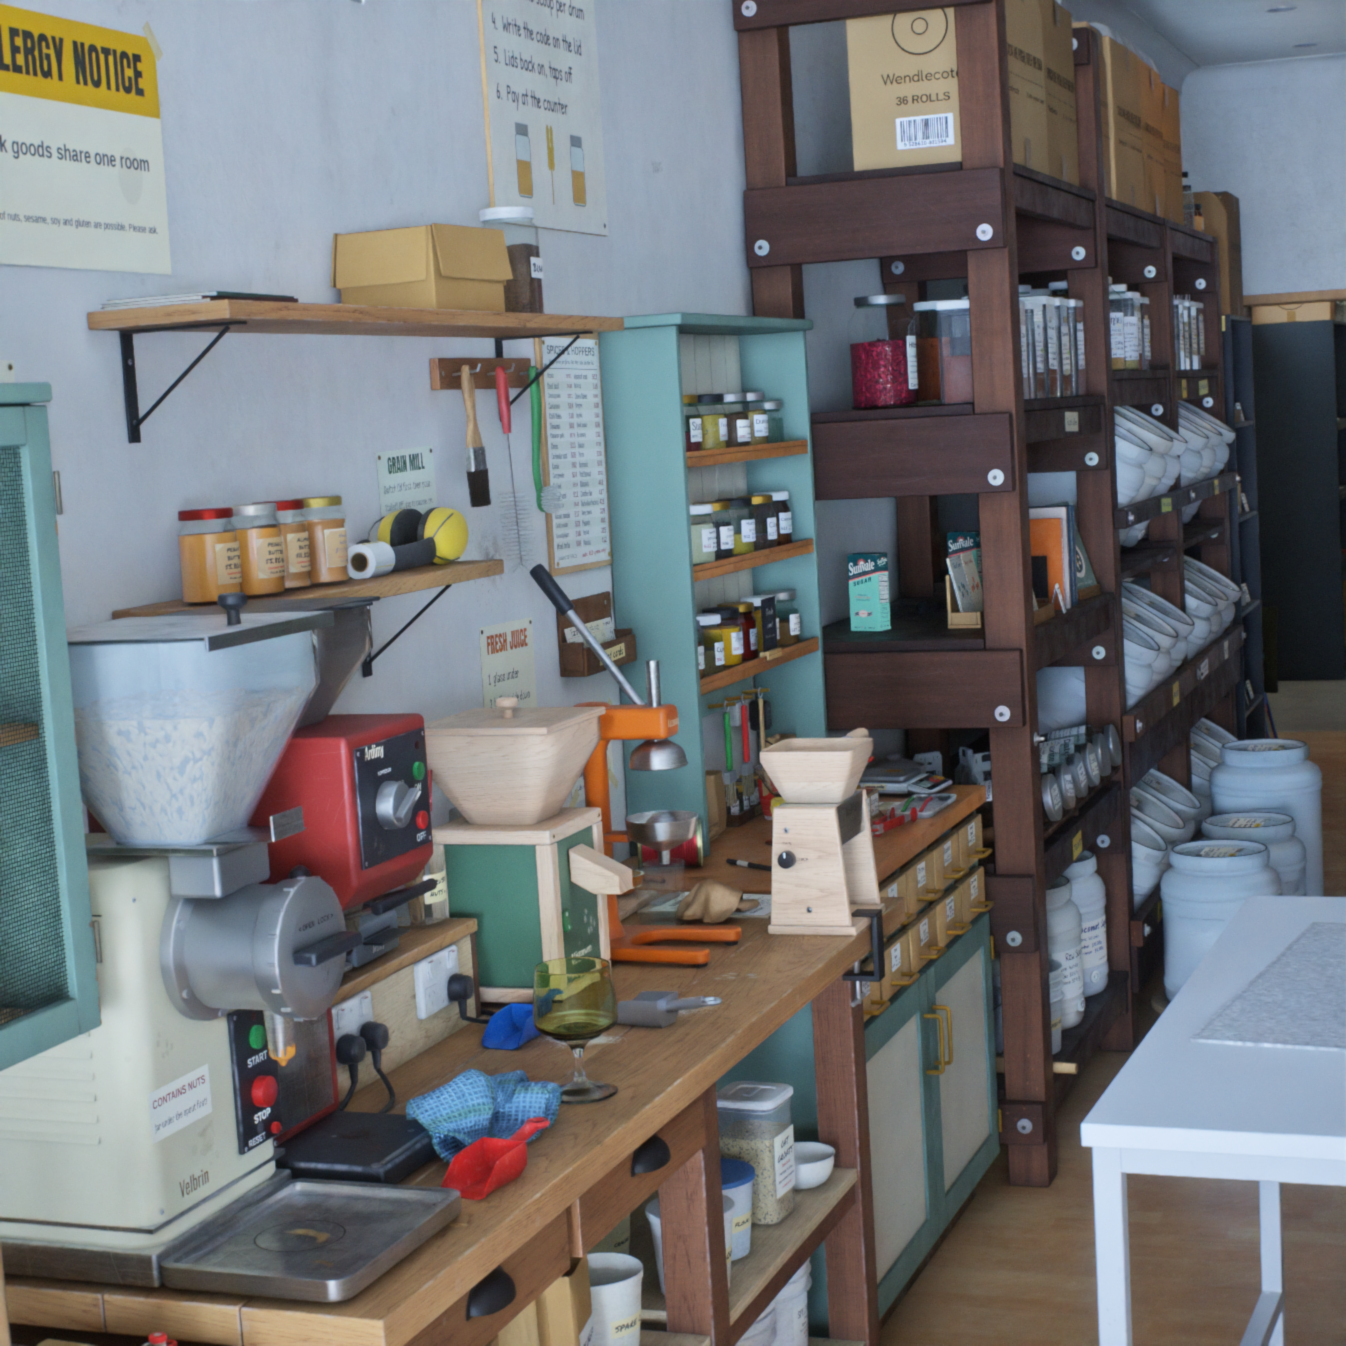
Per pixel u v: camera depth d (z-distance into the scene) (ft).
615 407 14.218
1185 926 19.935
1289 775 22.371
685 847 13.940
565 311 13.798
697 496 15.709
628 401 14.185
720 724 16.188
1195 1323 14.213
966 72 16.066
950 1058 14.974
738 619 15.341
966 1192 15.750
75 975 7.086
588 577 14.051
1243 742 23.210
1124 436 20.593
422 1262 7.640
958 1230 16.090
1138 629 20.896
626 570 14.323
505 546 12.664
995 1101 16.583
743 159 16.873
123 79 9.548
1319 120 36.194
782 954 11.676
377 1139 8.633
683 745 14.333
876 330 20.071
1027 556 16.496
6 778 6.827
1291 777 22.368
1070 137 18.852
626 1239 11.398
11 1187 7.654
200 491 10.062
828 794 12.067
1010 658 16.343
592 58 14.167
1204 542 26.328
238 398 10.365
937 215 16.141
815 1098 13.325
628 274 14.744
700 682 14.345
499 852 10.842
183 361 9.953
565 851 10.933
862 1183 12.870
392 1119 8.875
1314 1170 8.652
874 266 20.053
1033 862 16.581
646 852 13.938
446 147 12.354
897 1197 14.228
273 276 10.665
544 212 13.454
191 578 9.350
